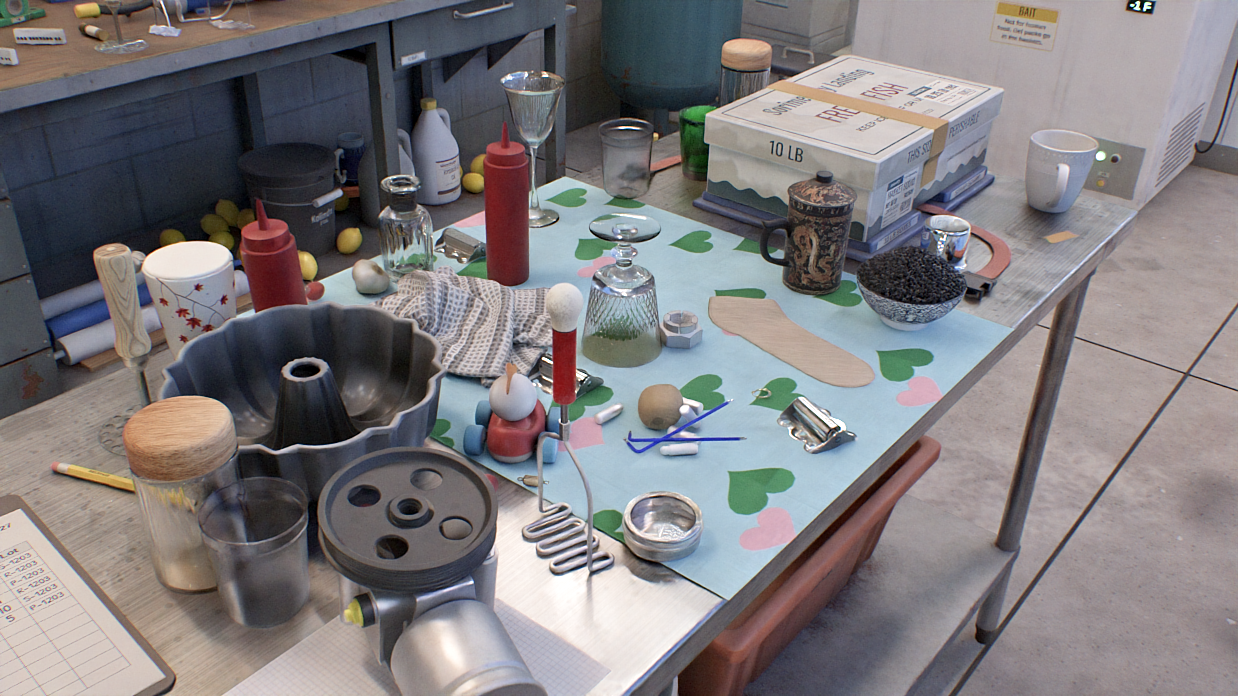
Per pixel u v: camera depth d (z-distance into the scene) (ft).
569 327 2.897
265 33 7.941
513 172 4.443
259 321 3.804
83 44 7.499
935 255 4.420
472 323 4.274
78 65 7.114
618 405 3.896
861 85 5.627
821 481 3.610
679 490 3.551
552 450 3.599
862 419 3.920
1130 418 9.198
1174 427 9.102
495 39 9.929
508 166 4.438
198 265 3.819
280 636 2.987
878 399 4.033
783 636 5.671
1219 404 9.412
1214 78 13.025
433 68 12.387
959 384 4.193
